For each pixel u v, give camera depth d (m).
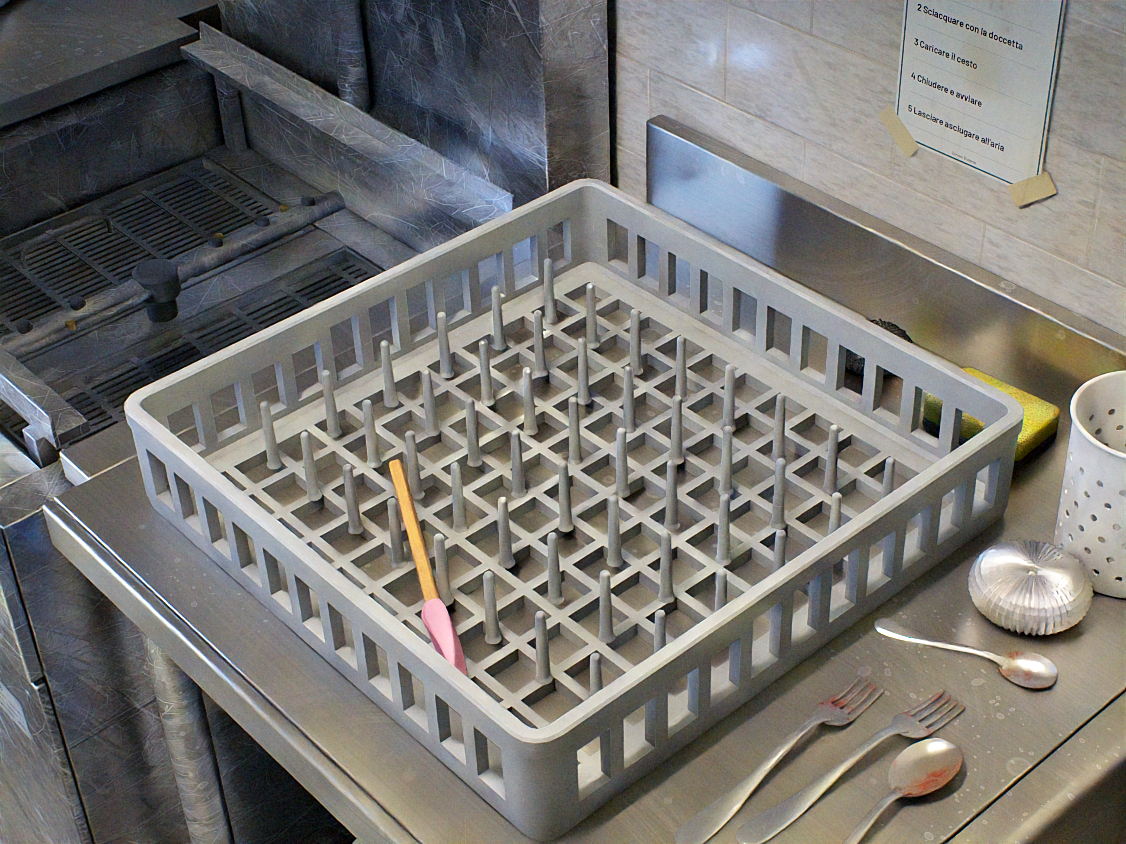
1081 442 1.294
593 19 1.735
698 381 1.552
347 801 1.222
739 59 1.658
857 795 1.202
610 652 1.298
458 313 1.625
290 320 1.490
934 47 1.471
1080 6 1.350
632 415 1.491
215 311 1.930
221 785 1.690
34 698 1.625
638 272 1.657
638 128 1.815
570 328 1.630
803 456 1.467
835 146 1.612
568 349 1.608
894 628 1.320
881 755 1.229
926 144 1.524
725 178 1.708
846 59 1.556
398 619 1.332
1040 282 1.498
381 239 2.030
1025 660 1.287
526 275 1.715
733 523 1.423
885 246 1.584
